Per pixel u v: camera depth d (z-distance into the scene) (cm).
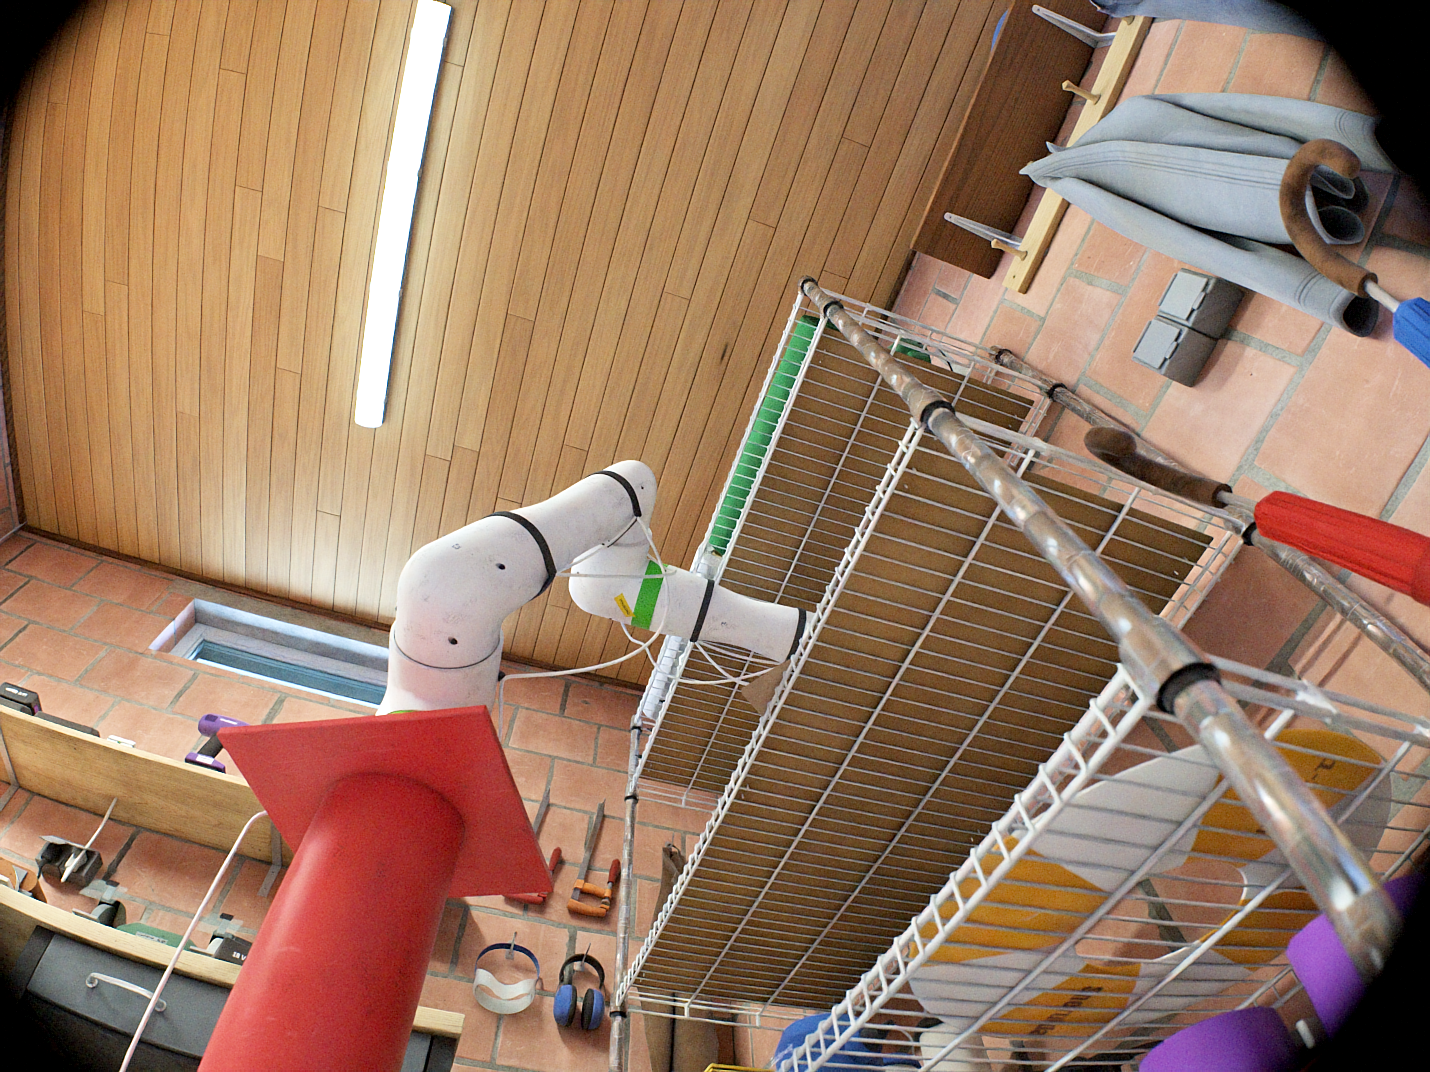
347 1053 49.1
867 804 99.1
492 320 211.5
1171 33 106.1
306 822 75.5
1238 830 44.8
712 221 198.8
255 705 216.2
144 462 231.5
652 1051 154.6
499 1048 156.0
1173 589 81.7
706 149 189.5
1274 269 69.1
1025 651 85.8
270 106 179.6
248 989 51.2
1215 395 85.7
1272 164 62.5
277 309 207.8
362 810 67.0
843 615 82.6
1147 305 102.1
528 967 175.6
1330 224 69.0
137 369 215.2
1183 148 76.3
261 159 186.3
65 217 190.0
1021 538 77.8
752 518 132.4
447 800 73.2
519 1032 160.6
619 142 188.1
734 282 207.3
